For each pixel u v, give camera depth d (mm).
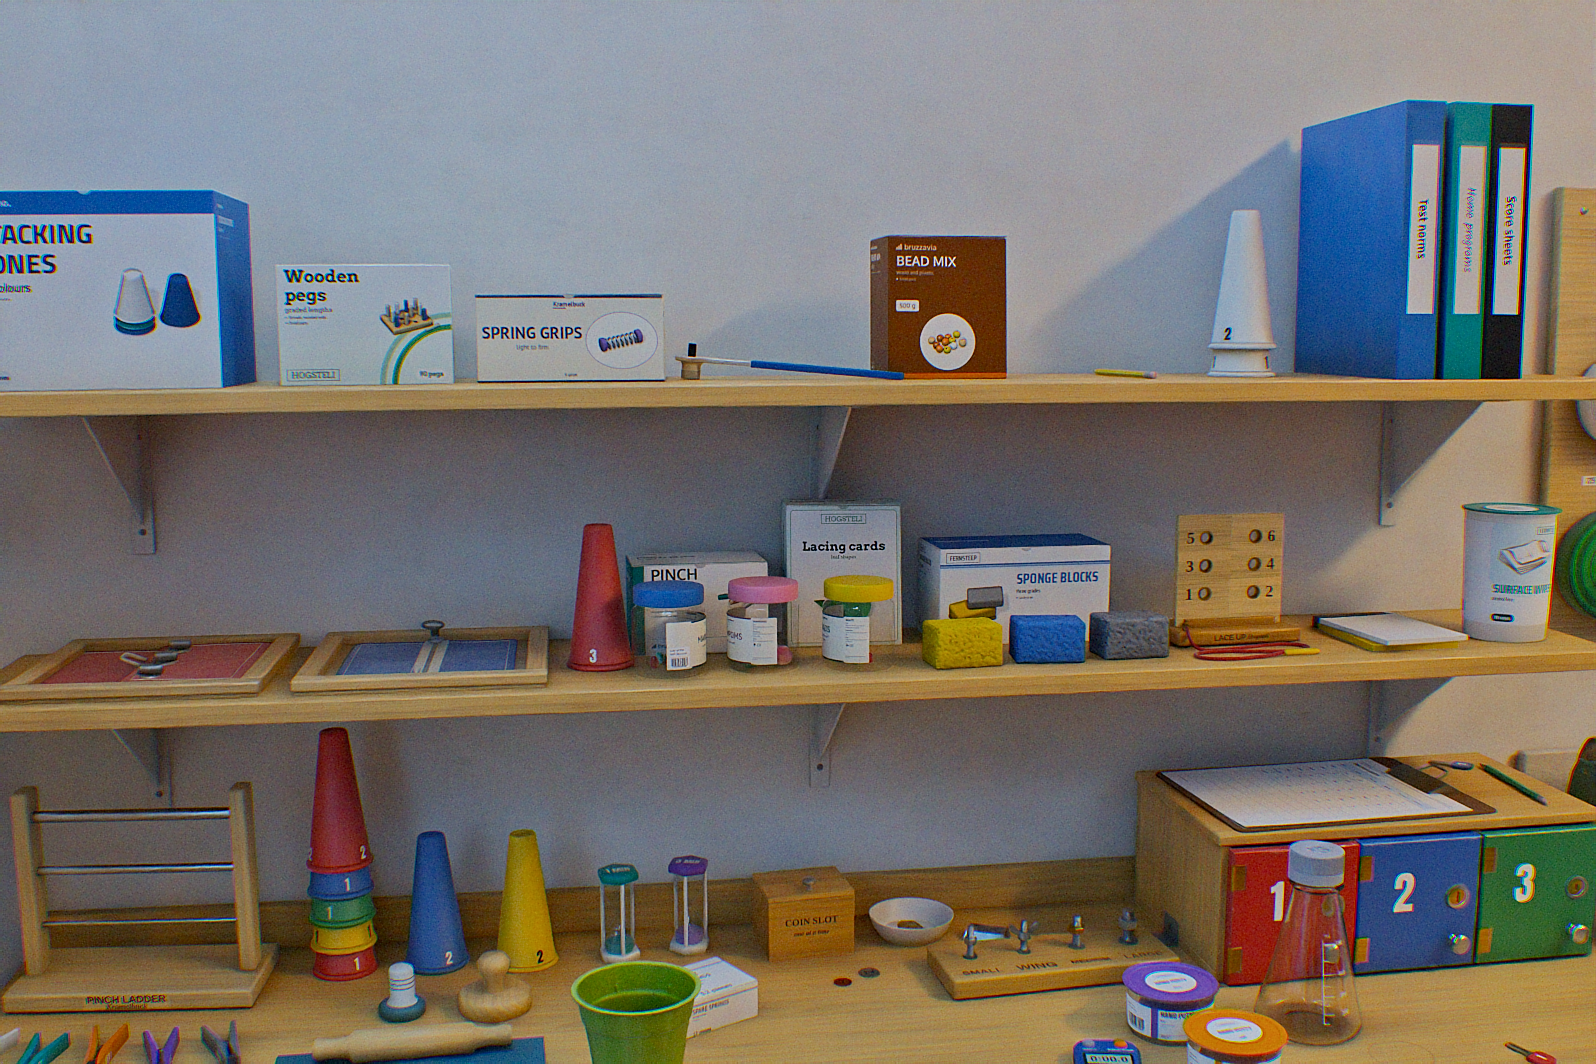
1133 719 1900
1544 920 1694
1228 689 1914
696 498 1784
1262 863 1632
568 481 1760
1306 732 1938
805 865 1863
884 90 1754
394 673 1530
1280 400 1588
